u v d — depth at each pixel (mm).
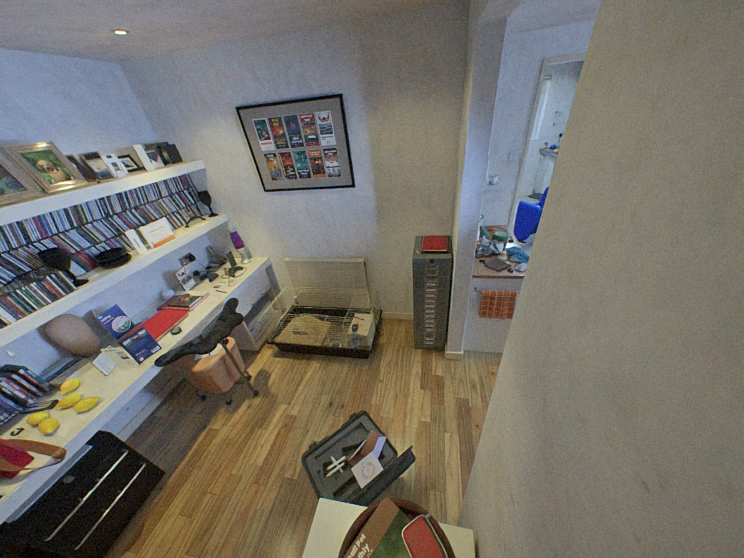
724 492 135
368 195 2082
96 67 1748
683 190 162
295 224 2358
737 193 133
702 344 147
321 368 2346
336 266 2455
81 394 1431
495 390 593
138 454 1538
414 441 1766
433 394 2035
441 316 2144
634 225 199
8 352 1204
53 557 1460
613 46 231
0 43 1311
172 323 1825
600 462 230
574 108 292
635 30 206
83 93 1687
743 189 131
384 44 1545
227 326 1767
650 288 183
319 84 1717
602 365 231
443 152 1811
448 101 1644
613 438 215
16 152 1293
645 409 184
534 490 367
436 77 1588
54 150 1414
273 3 1178
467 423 1831
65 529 1242
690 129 159
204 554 1405
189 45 1642
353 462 1601
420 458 1679
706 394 145
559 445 301
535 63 2448
